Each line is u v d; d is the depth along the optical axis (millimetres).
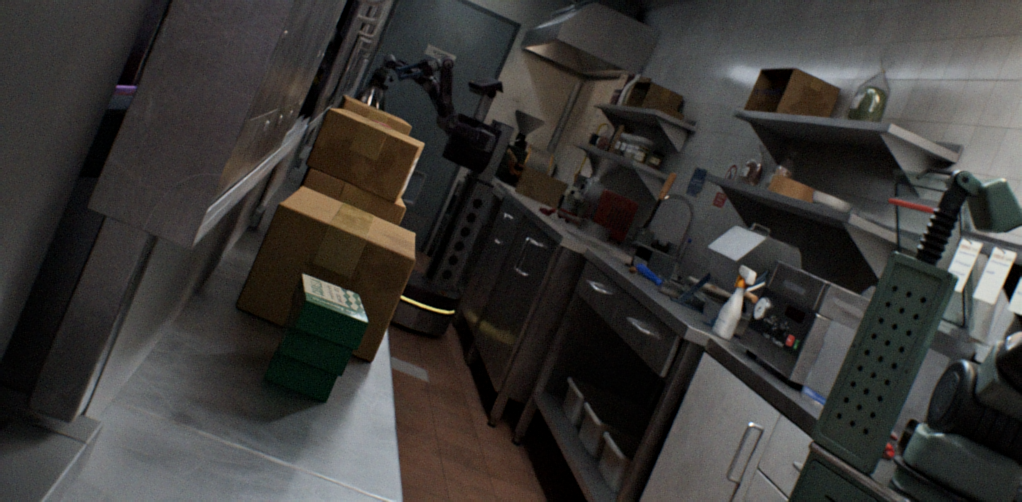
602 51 7020
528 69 8733
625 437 3718
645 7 7563
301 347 951
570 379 4213
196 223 596
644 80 6410
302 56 893
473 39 8658
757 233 3390
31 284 581
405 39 8588
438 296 5561
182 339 966
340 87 3108
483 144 5459
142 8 567
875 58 3884
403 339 5365
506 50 8691
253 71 593
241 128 596
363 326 957
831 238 3649
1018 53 3033
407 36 8588
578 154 7934
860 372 1455
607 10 7003
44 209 540
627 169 6476
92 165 814
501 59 8712
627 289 3652
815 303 2609
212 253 1133
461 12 8628
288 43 702
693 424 2829
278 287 1149
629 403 4292
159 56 586
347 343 956
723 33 5745
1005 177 2857
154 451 709
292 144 1372
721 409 2706
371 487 809
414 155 1638
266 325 1133
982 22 3284
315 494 752
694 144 5454
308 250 1149
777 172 3918
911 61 3616
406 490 3339
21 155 460
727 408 2675
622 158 5741
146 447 710
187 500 660
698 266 4660
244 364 971
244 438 798
